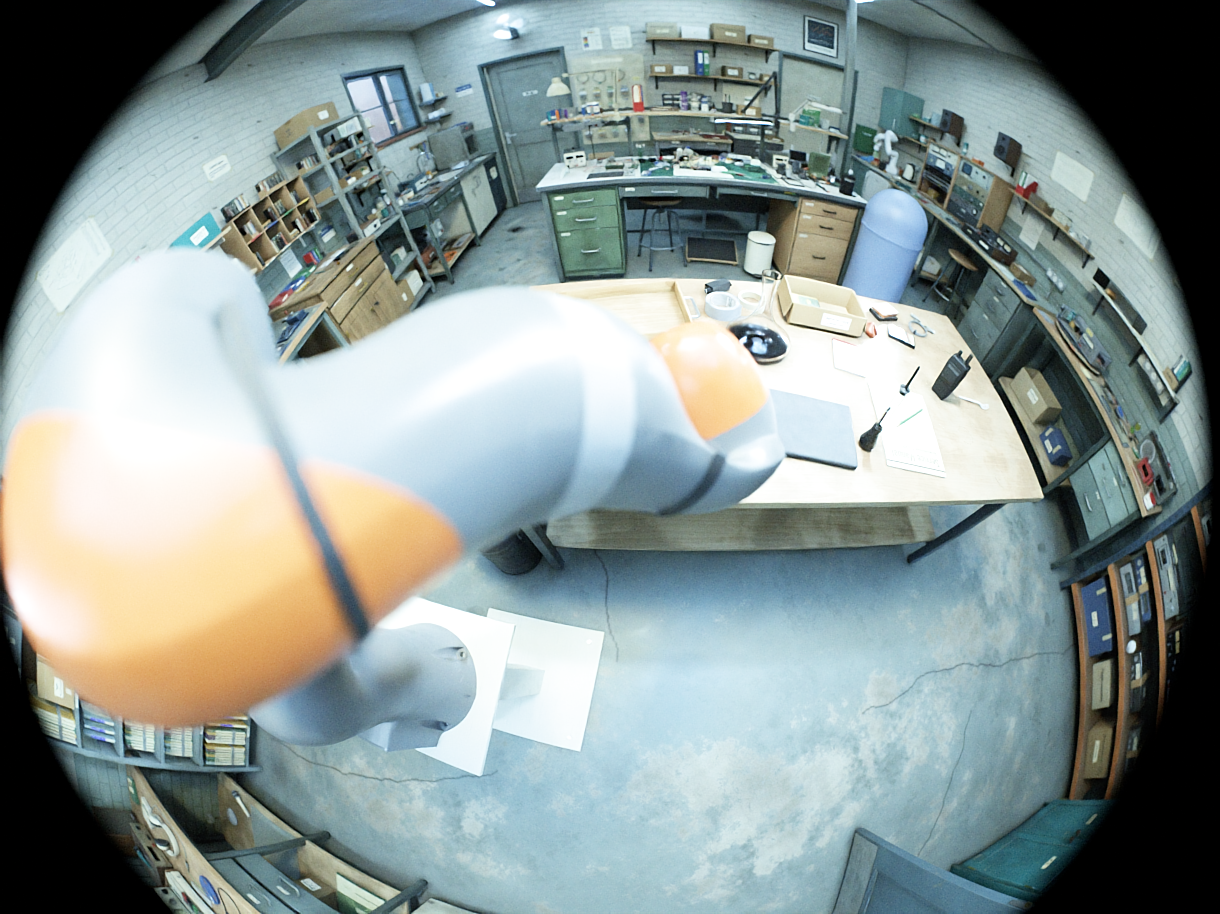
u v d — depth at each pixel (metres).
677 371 0.278
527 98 2.666
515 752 1.176
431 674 0.534
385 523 0.089
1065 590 0.959
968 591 1.188
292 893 0.364
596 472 0.178
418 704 0.491
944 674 1.036
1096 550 0.826
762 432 0.292
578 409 0.153
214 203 0.891
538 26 1.764
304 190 1.389
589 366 0.158
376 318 2.059
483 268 3.024
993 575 1.182
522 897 0.809
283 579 0.063
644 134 2.994
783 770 1.016
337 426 0.080
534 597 1.501
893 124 1.828
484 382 0.119
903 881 0.377
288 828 0.759
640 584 1.483
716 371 0.273
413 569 0.104
